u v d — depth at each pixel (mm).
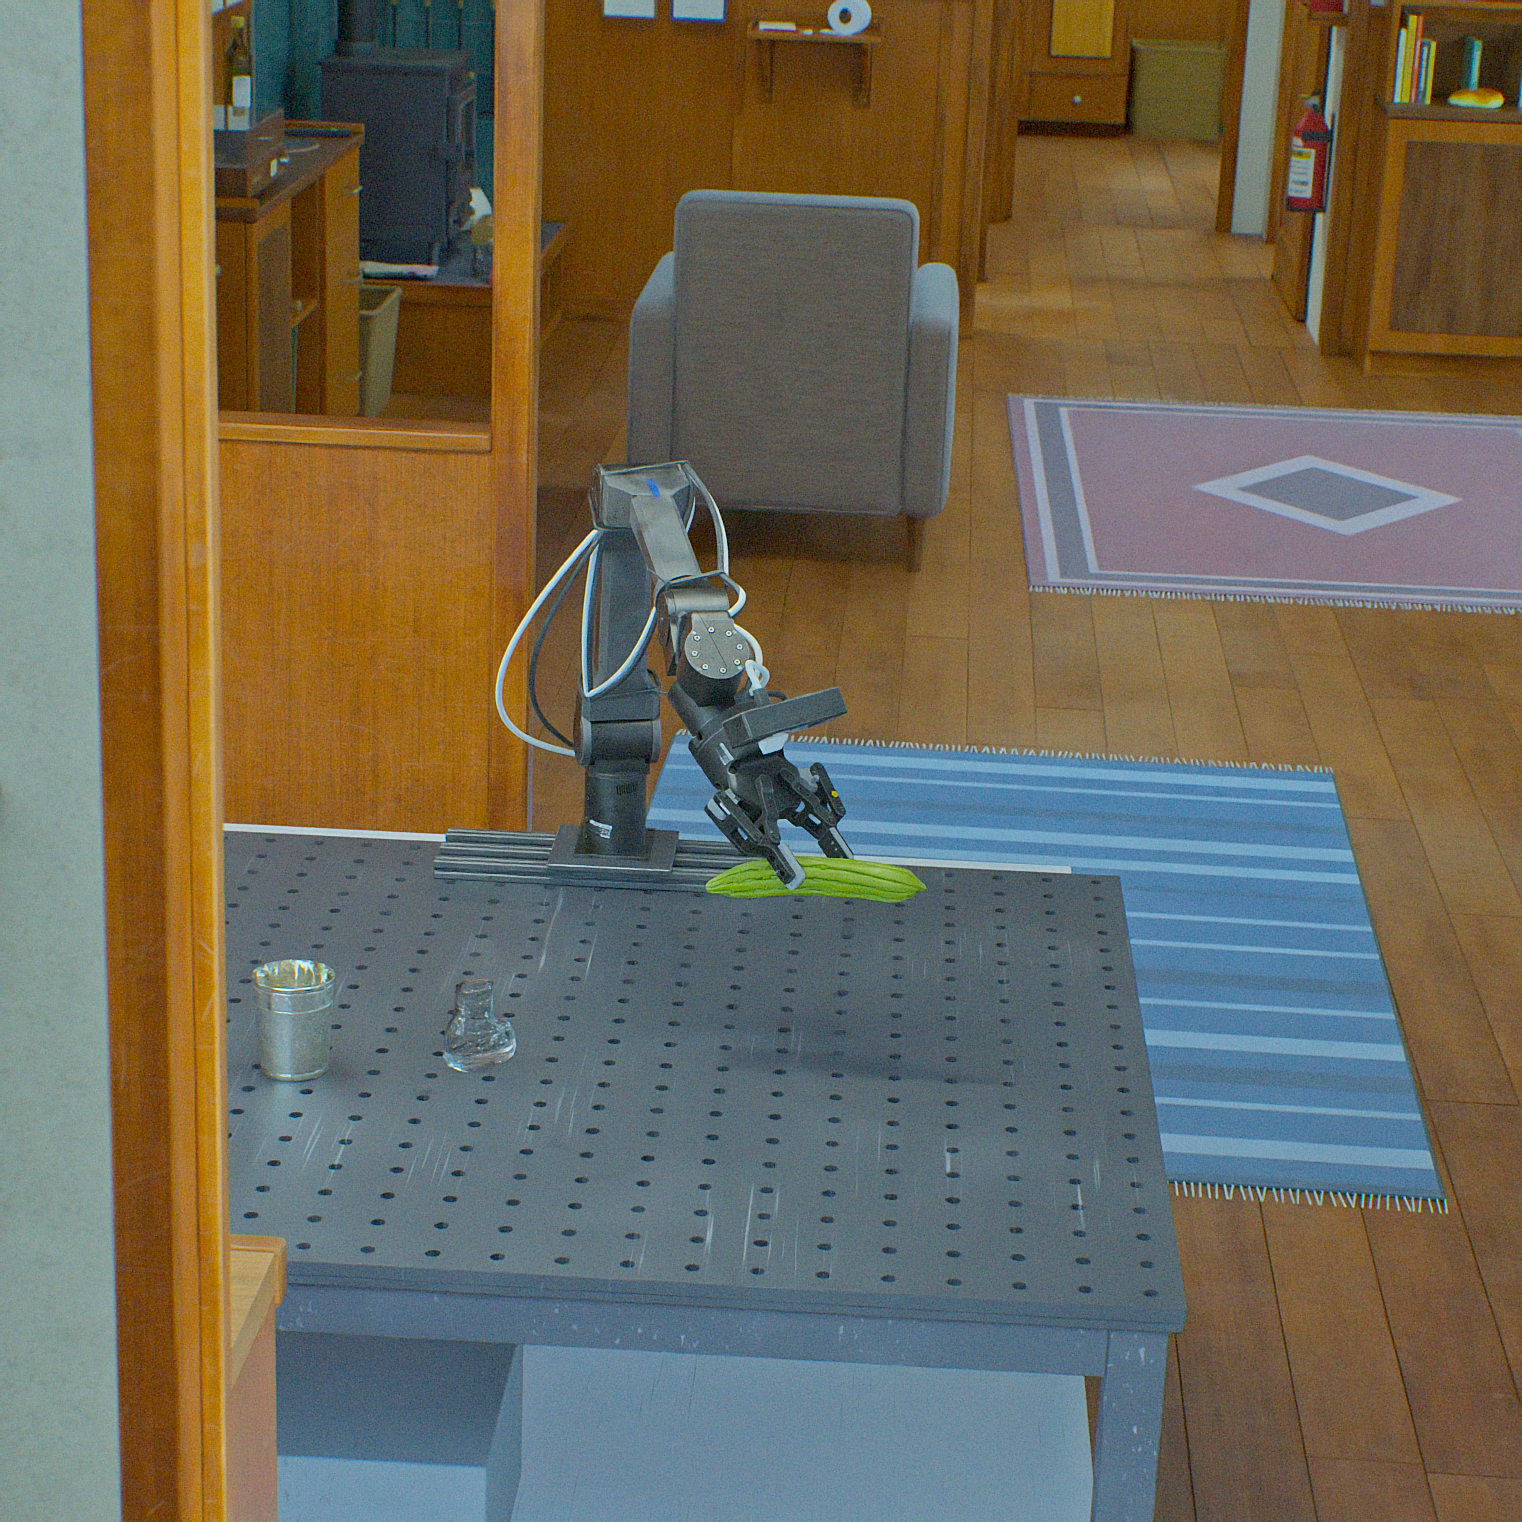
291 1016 2951
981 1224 2750
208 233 1442
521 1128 2898
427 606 4127
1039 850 5885
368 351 8902
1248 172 12669
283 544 4115
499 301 3996
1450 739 6619
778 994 3214
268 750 4200
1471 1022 5200
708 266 7461
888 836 5927
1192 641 7233
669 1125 2915
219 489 4098
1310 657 7145
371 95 9392
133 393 1421
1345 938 5521
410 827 4220
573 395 9453
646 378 7547
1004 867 3592
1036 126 15276
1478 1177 4655
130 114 1384
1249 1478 3847
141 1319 1560
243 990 3176
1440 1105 4889
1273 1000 5248
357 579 4122
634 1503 3288
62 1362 1571
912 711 6667
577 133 10385
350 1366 3176
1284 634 7312
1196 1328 4195
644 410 7571
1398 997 5290
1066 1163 2870
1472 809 6202
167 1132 1529
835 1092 2996
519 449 4051
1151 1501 2684
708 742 3016
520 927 3361
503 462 4058
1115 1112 2976
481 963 3264
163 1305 1557
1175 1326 2623
